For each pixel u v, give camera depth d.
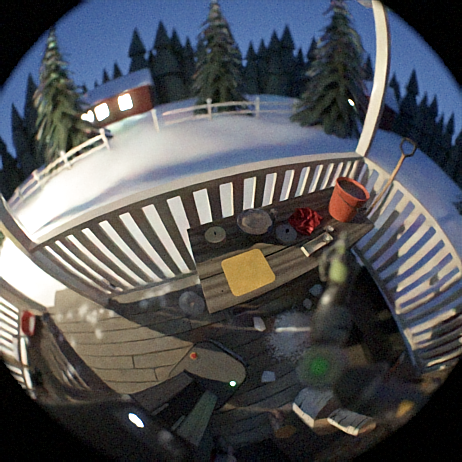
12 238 0.269
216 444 0.274
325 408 0.322
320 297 1.122
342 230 0.698
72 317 0.900
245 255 0.636
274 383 0.704
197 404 0.358
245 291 0.534
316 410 0.341
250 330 1.003
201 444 0.228
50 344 0.569
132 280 0.991
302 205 0.830
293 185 0.897
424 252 0.535
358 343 0.776
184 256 1.004
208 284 0.557
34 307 0.658
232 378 0.612
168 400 0.290
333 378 0.092
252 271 0.587
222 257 0.635
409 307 0.621
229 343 0.941
